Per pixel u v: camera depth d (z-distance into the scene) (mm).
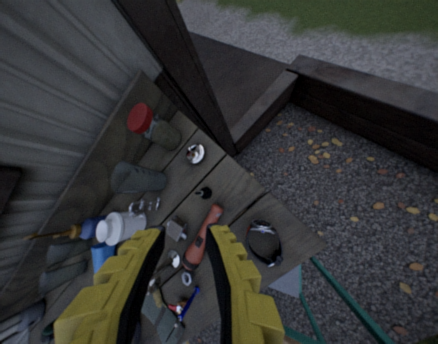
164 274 321
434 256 622
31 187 319
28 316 543
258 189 252
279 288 680
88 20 205
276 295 875
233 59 1369
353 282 727
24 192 317
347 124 814
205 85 415
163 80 339
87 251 503
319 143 904
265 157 1054
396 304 650
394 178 720
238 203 266
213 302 257
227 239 75
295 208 906
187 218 317
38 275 530
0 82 194
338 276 757
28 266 457
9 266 437
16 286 491
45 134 267
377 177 751
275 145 1034
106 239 317
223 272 52
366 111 679
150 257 57
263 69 1193
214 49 1520
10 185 271
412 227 666
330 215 817
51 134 273
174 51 294
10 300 528
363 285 709
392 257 679
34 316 555
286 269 213
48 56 199
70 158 329
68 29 200
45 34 190
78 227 344
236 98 1274
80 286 486
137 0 211
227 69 1384
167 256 320
